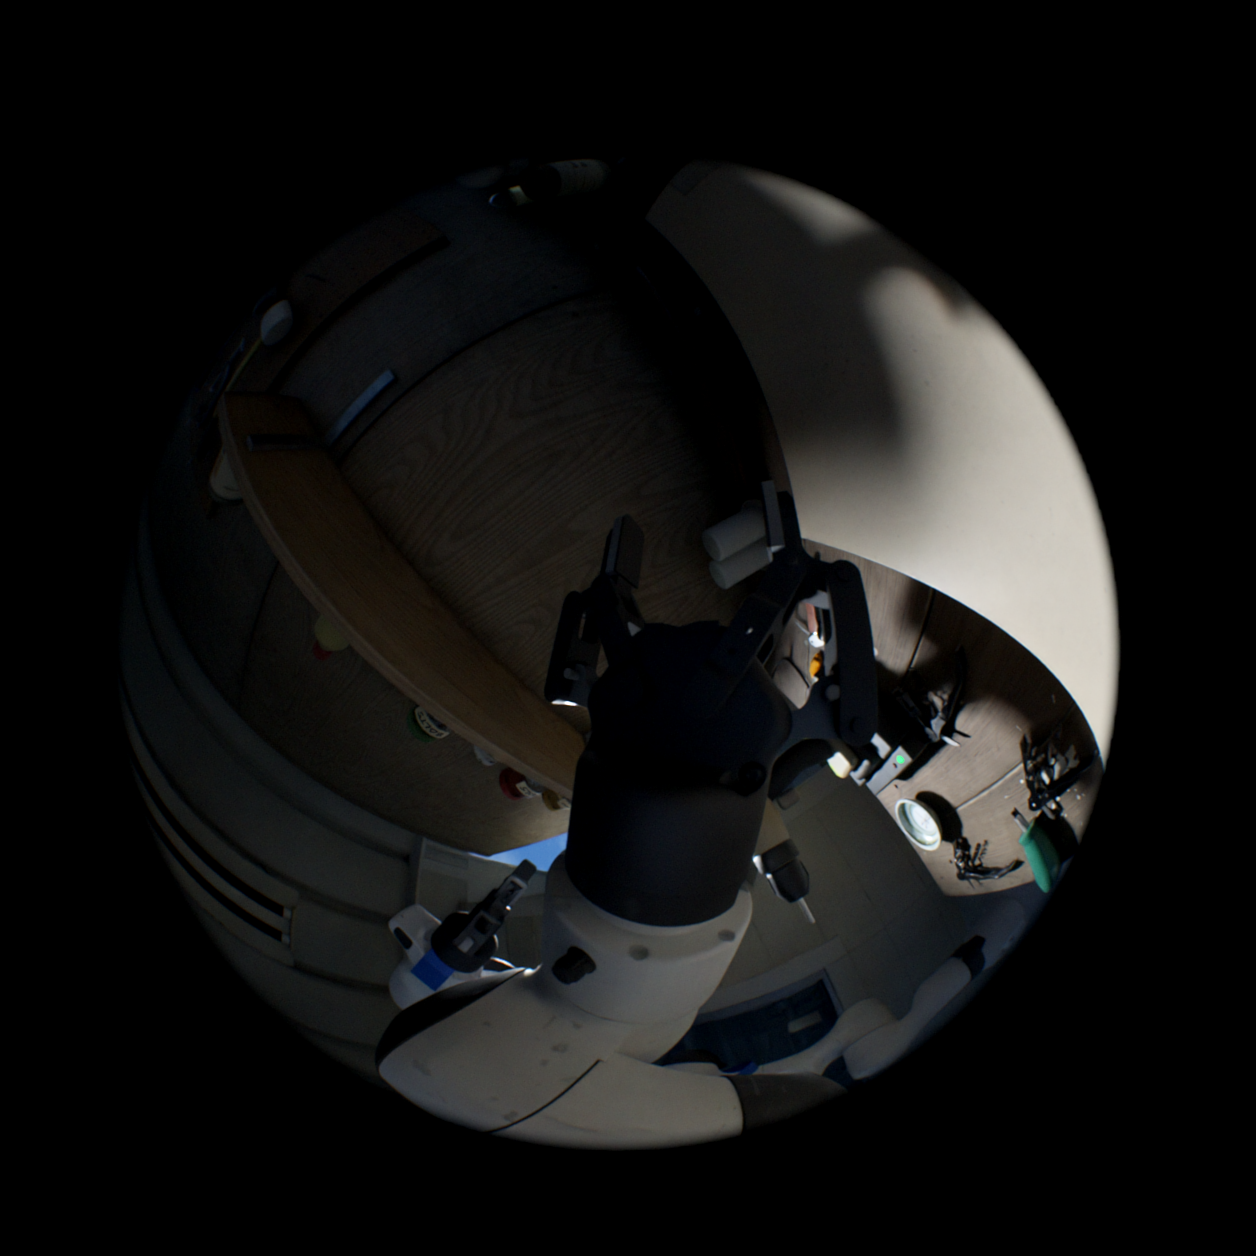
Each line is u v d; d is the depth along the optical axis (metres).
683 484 0.337
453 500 0.278
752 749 0.072
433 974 0.114
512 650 0.419
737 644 0.077
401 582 0.267
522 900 0.724
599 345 0.206
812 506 0.150
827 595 0.071
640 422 0.278
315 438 0.139
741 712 0.077
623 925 0.058
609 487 0.321
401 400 0.181
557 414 0.253
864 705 0.055
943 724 0.134
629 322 0.190
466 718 0.271
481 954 0.154
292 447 0.106
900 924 0.188
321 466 0.159
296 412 0.098
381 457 0.213
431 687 0.244
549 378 0.223
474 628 0.382
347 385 0.130
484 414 0.230
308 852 0.346
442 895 0.707
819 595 0.076
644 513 0.351
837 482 0.117
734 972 0.336
